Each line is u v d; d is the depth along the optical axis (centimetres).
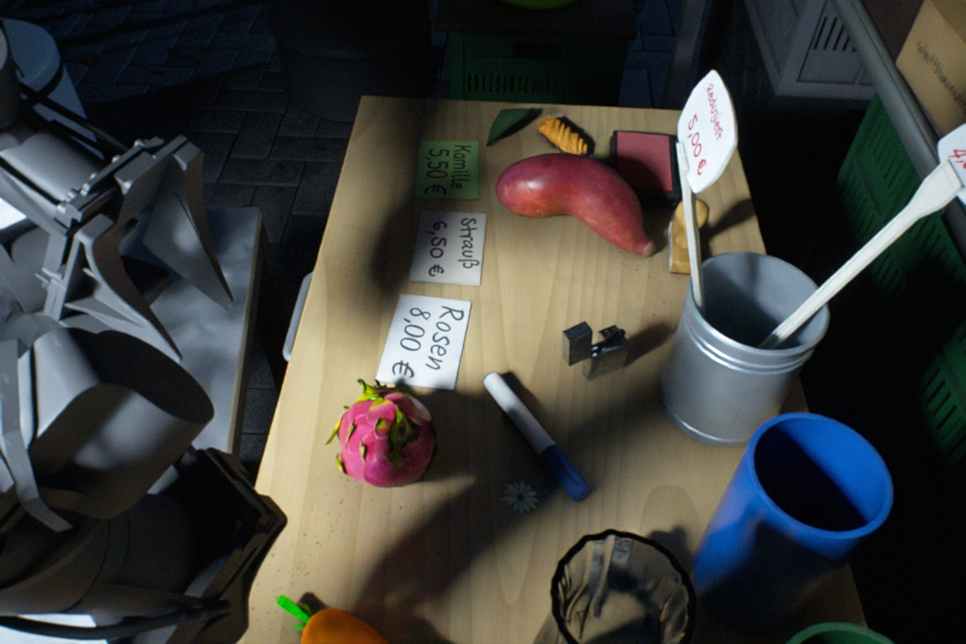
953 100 83.2
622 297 76.3
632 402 68.0
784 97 144.1
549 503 61.5
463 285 76.9
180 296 80.9
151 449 30.5
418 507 61.0
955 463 83.7
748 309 66.3
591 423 66.5
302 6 204.5
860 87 142.3
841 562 46.5
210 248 54.3
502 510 61.0
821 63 140.0
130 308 48.5
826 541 43.8
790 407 68.1
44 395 28.4
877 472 46.8
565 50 177.5
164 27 262.4
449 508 61.0
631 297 76.3
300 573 57.3
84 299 49.4
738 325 68.0
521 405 65.6
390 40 214.1
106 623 39.7
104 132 51.3
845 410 111.3
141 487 31.5
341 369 69.7
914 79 90.3
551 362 70.8
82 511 30.2
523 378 69.5
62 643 57.8
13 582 29.9
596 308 75.2
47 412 28.0
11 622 32.8
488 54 179.6
